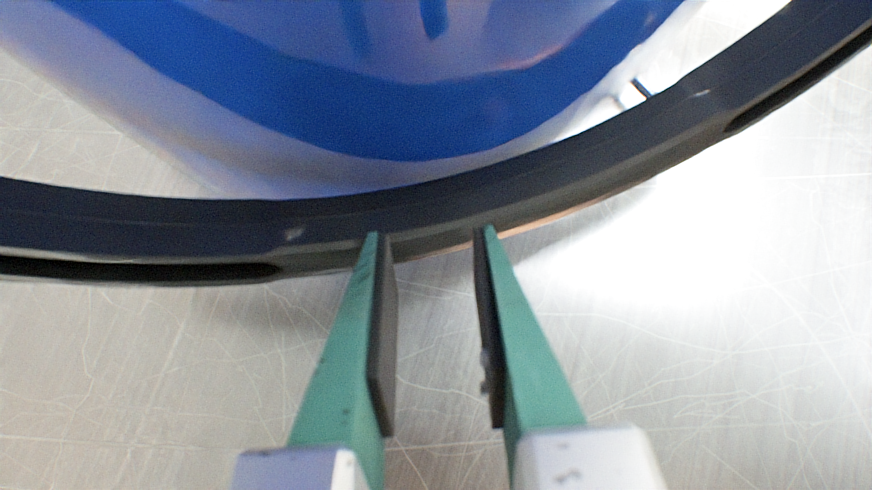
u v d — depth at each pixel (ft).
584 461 0.166
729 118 0.345
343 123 0.276
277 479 0.168
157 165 0.531
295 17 0.184
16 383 0.476
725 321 0.527
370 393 0.236
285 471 0.170
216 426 0.478
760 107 0.357
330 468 0.170
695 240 0.545
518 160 0.375
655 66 0.589
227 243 0.303
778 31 0.356
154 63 0.221
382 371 0.237
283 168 0.353
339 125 0.279
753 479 0.493
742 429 0.503
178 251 0.288
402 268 0.521
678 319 0.525
